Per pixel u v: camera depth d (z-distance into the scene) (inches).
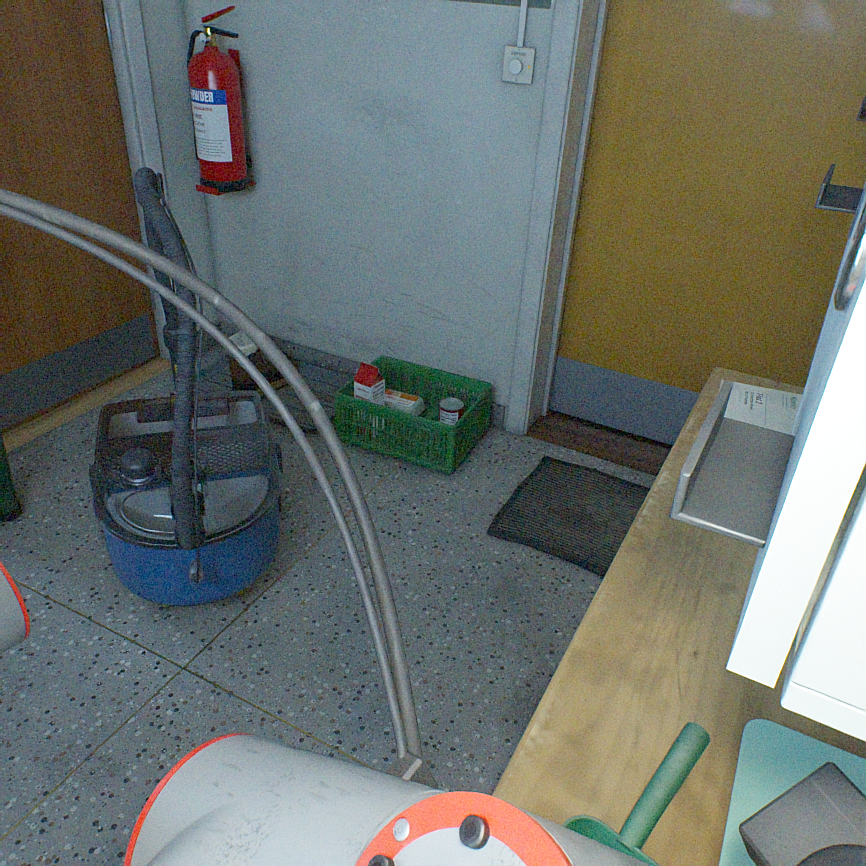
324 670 64.61
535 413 98.88
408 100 85.41
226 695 62.09
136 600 70.42
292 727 59.85
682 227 83.79
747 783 22.25
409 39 82.35
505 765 57.95
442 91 83.12
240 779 10.85
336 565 75.51
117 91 91.28
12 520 79.11
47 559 74.49
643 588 29.07
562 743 23.22
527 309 89.17
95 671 63.58
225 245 107.87
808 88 73.04
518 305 90.12
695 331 88.16
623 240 87.43
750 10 72.52
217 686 62.77
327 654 66.06
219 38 93.50
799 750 23.27
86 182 90.78
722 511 7.43
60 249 90.24
